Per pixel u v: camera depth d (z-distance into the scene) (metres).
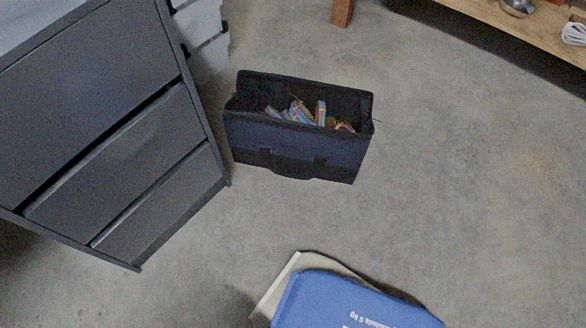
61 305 0.861
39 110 0.391
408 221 1.017
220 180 0.974
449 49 1.405
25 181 0.433
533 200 1.055
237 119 0.892
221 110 1.209
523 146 1.163
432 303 0.896
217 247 0.968
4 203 0.421
